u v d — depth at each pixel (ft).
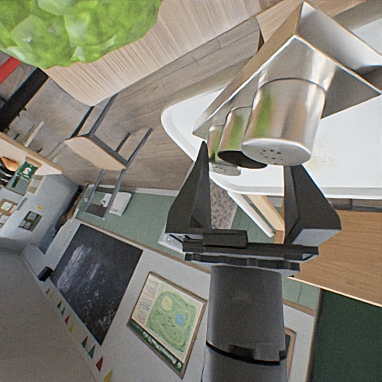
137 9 0.332
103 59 0.839
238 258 0.455
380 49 0.492
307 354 4.393
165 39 0.661
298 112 0.352
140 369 6.447
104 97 1.075
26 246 18.678
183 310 6.543
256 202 1.700
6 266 14.434
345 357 4.363
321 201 0.402
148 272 8.221
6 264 14.819
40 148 12.454
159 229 9.176
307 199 0.413
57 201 18.093
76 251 12.607
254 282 0.447
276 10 1.575
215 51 3.068
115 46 0.383
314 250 0.513
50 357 7.401
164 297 7.209
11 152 3.653
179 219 0.489
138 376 6.372
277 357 0.403
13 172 17.553
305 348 4.458
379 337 4.221
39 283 13.503
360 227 1.713
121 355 7.109
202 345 5.728
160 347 6.372
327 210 0.392
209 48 3.061
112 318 8.156
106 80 0.948
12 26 0.285
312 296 4.824
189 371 5.591
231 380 0.387
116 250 10.240
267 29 1.707
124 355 7.039
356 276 1.576
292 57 0.322
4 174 17.248
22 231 16.356
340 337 4.555
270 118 0.366
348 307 4.718
